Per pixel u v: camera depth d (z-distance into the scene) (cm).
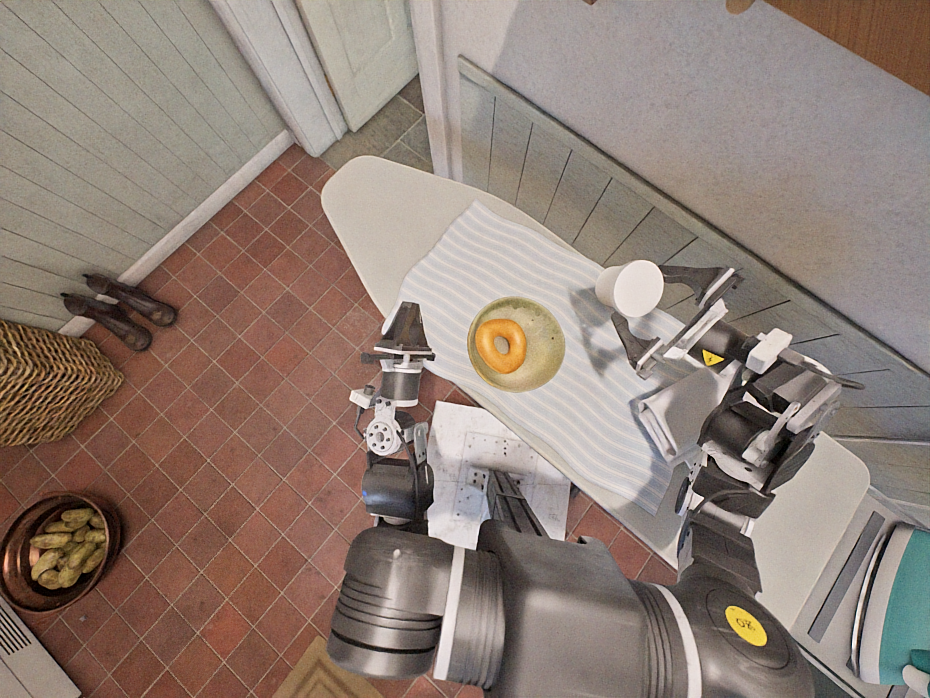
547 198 79.4
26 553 127.4
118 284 144.7
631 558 138.4
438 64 67.6
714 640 27.2
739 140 45.1
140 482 142.9
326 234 166.2
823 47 34.0
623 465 61.0
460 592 28.0
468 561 30.5
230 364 152.9
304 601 134.2
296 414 149.1
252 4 114.6
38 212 118.7
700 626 28.1
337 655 26.2
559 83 55.7
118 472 143.3
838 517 59.6
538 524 51.8
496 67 61.3
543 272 68.3
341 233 69.8
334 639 27.2
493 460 99.5
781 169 44.5
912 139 34.8
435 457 100.5
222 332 155.9
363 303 159.3
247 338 155.4
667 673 26.1
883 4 28.6
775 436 35.6
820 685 110.8
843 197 42.4
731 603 30.0
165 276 161.1
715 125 45.5
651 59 44.5
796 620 57.9
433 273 68.1
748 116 42.4
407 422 49.1
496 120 70.7
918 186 37.2
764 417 39.8
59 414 136.9
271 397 150.1
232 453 145.3
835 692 107.0
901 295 46.7
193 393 150.4
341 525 139.9
